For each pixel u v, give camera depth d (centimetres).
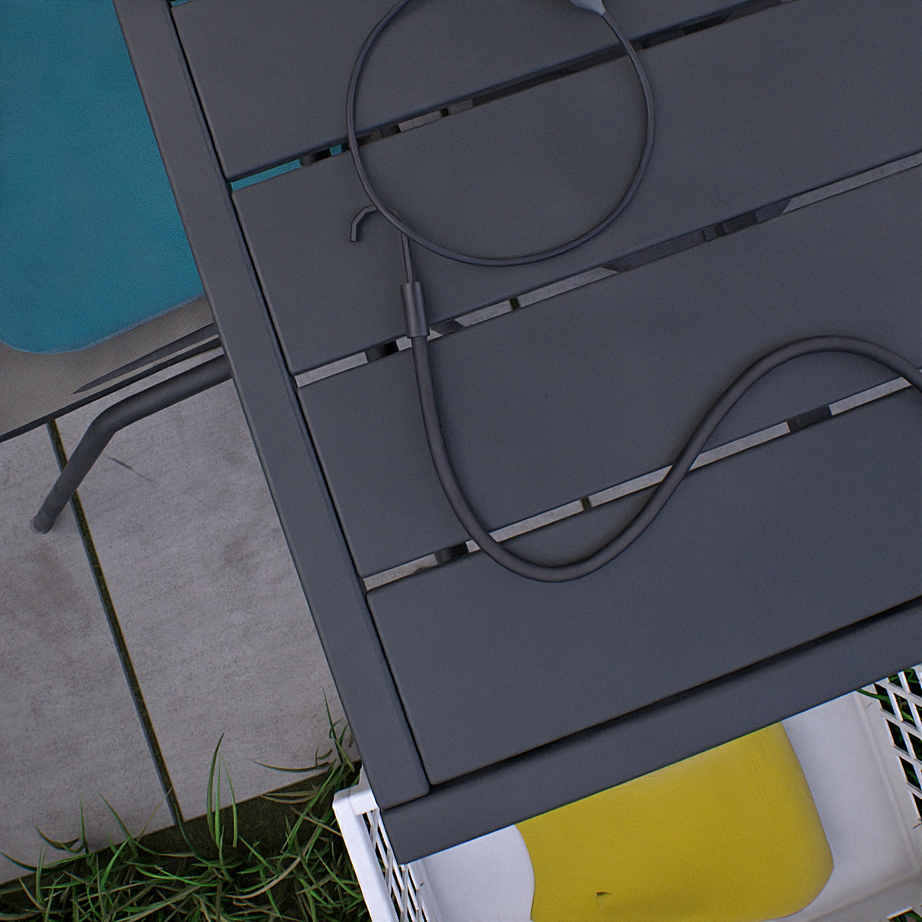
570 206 48.8
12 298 73.2
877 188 48.9
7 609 116.8
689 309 48.2
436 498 47.2
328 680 116.2
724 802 110.4
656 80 49.4
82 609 116.9
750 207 48.8
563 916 111.4
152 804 114.5
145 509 118.2
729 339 48.1
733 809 109.9
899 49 49.7
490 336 48.1
